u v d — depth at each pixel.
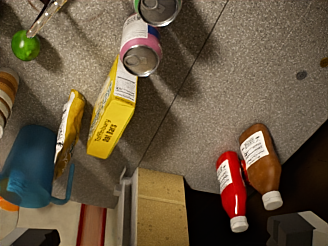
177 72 0.591
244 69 0.589
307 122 0.706
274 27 0.520
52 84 0.600
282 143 0.761
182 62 0.574
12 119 0.667
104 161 0.789
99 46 0.542
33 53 0.487
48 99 0.628
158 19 0.390
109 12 0.494
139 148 0.754
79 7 0.484
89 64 0.569
